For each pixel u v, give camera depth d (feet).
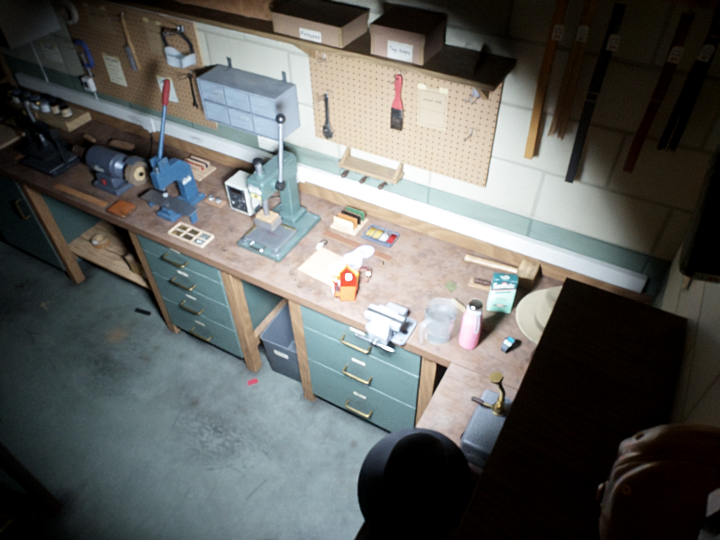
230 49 7.943
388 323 6.491
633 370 4.049
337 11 6.383
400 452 4.628
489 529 3.258
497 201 7.314
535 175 6.788
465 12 5.956
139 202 8.840
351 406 8.886
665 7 5.033
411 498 4.433
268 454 8.859
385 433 9.108
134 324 10.799
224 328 9.386
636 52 5.384
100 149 8.765
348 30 6.176
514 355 6.657
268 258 7.876
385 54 6.018
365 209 8.542
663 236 6.459
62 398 9.620
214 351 10.322
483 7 5.830
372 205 8.411
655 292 6.995
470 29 6.051
